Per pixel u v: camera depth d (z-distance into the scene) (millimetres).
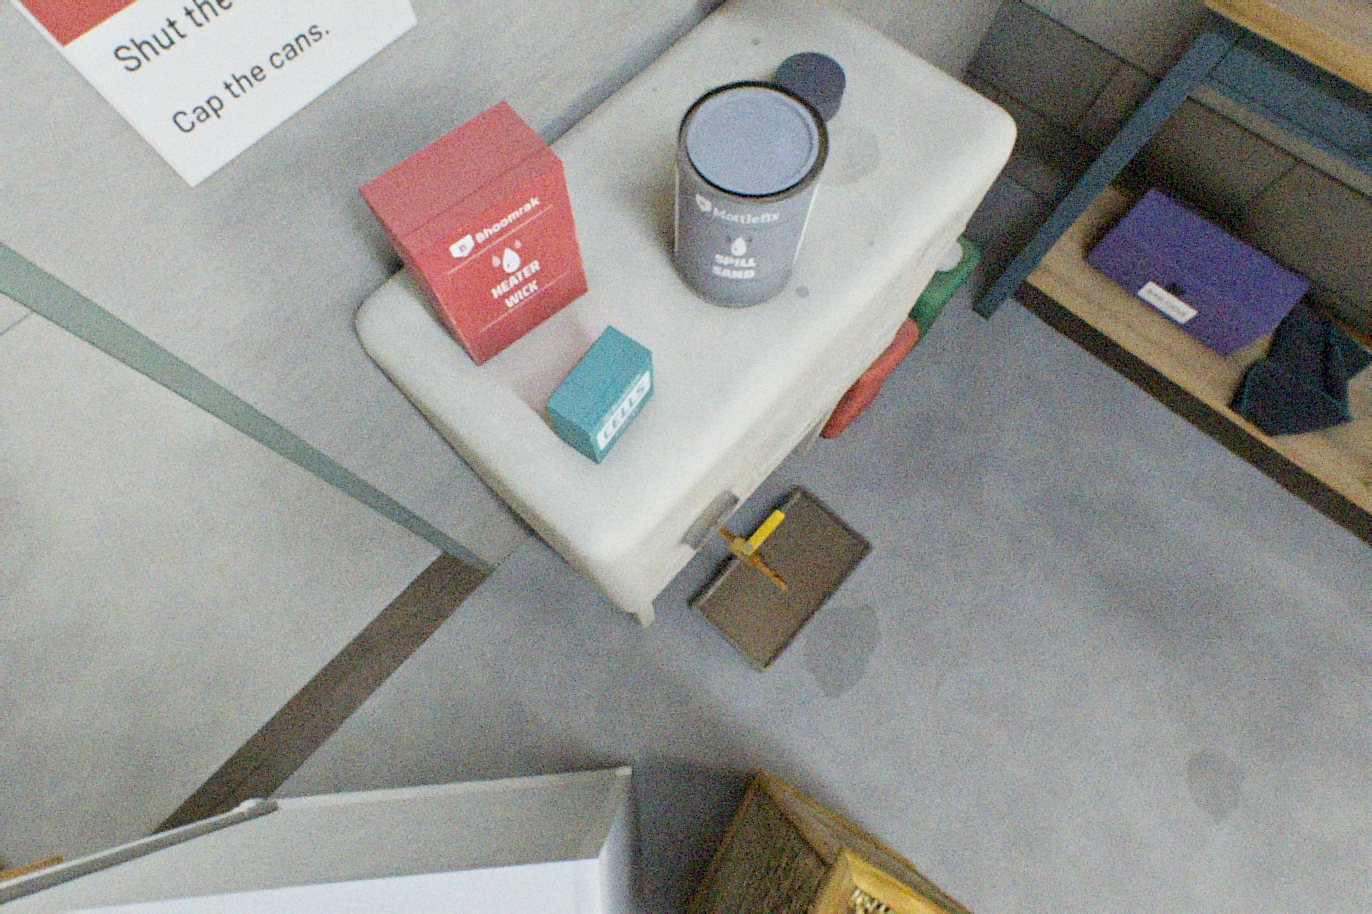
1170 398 1635
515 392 574
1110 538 1531
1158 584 1498
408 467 924
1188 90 1046
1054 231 1385
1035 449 1600
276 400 646
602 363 497
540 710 1436
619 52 682
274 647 1484
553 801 1160
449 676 1460
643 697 1441
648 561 656
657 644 1475
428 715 1436
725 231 498
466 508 1170
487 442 567
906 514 1556
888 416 1632
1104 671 1443
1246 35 955
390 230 437
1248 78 987
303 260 560
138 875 879
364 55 477
